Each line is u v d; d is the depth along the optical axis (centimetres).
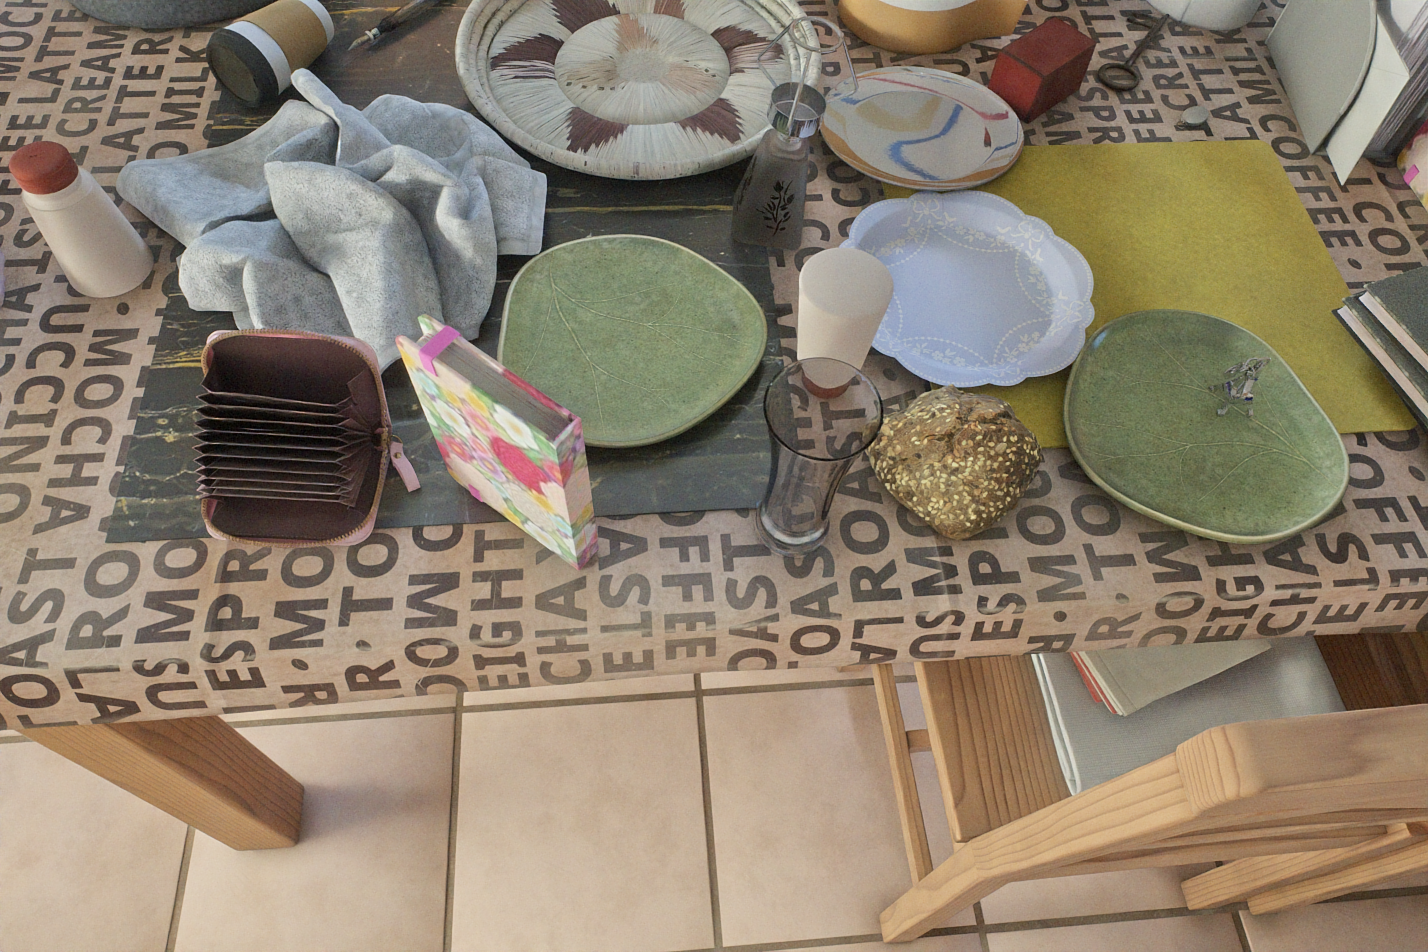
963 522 66.2
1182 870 132.2
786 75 90.7
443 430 60.9
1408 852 101.8
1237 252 82.7
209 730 105.0
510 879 128.4
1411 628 71.1
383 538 66.3
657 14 95.0
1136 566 67.2
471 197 75.7
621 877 129.0
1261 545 68.4
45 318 74.7
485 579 64.9
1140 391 73.6
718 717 140.4
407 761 135.6
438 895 127.0
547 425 51.7
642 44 92.5
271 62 83.5
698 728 139.7
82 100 87.1
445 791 133.7
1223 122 91.6
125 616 62.6
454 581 64.7
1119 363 74.9
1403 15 80.8
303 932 124.2
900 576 66.1
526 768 135.7
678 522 67.8
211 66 84.7
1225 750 46.6
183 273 71.0
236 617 62.9
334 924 124.8
